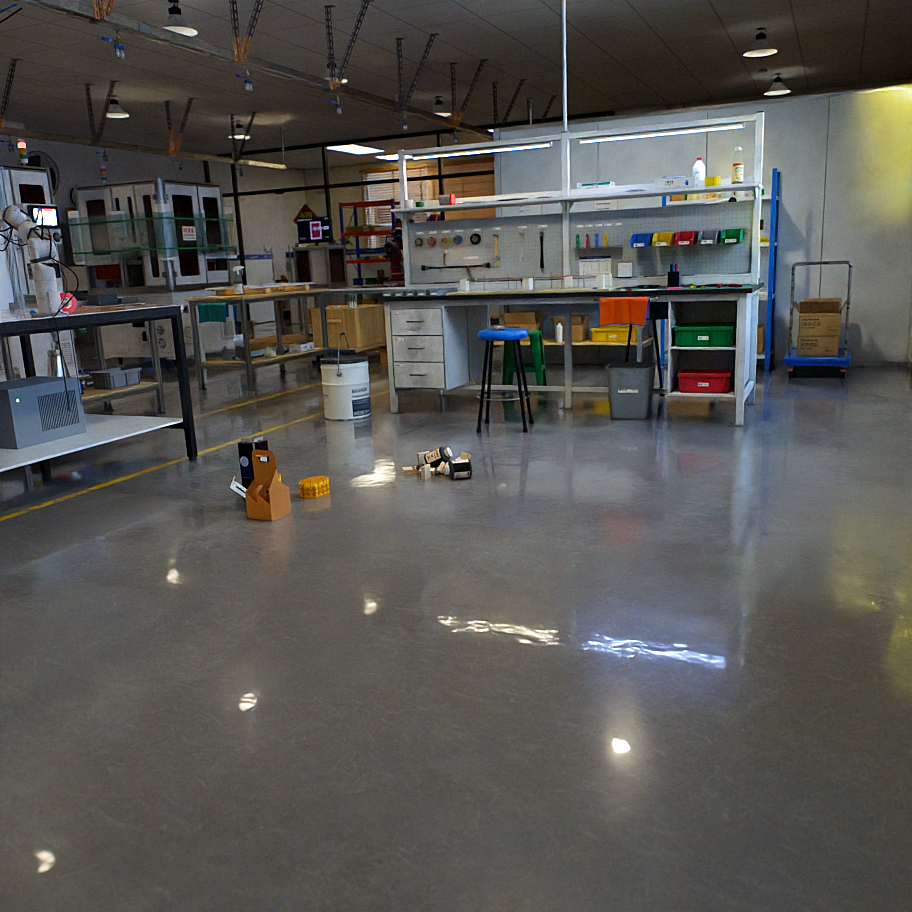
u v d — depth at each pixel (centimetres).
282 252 1773.3
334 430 538.9
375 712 199.2
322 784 172.5
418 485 398.5
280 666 224.2
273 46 794.8
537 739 185.2
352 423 559.8
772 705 194.7
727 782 167.5
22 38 731.7
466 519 343.4
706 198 702.7
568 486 385.5
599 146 760.0
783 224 714.5
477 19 734.6
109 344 934.5
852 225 694.2
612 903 137.7
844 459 411.9
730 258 516.0
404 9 696.0
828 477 381.6
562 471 412.5
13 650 240.9
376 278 1457.8
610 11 728.0
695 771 171.4
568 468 417.8
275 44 788.0
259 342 1041.3
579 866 146.3
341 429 541.2
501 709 198.1
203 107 1078.5
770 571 274.7
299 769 178.0
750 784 166.5
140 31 501.8
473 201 560.5
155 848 155.6
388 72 925.2
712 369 520.2
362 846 153.7
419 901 139.9
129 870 150.1
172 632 248.2
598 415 550.3
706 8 731.6
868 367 707.2
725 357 529.5
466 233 579.8
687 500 356.1
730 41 853.0
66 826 162.9
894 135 668.6
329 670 220.8
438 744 184.9
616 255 542.8
